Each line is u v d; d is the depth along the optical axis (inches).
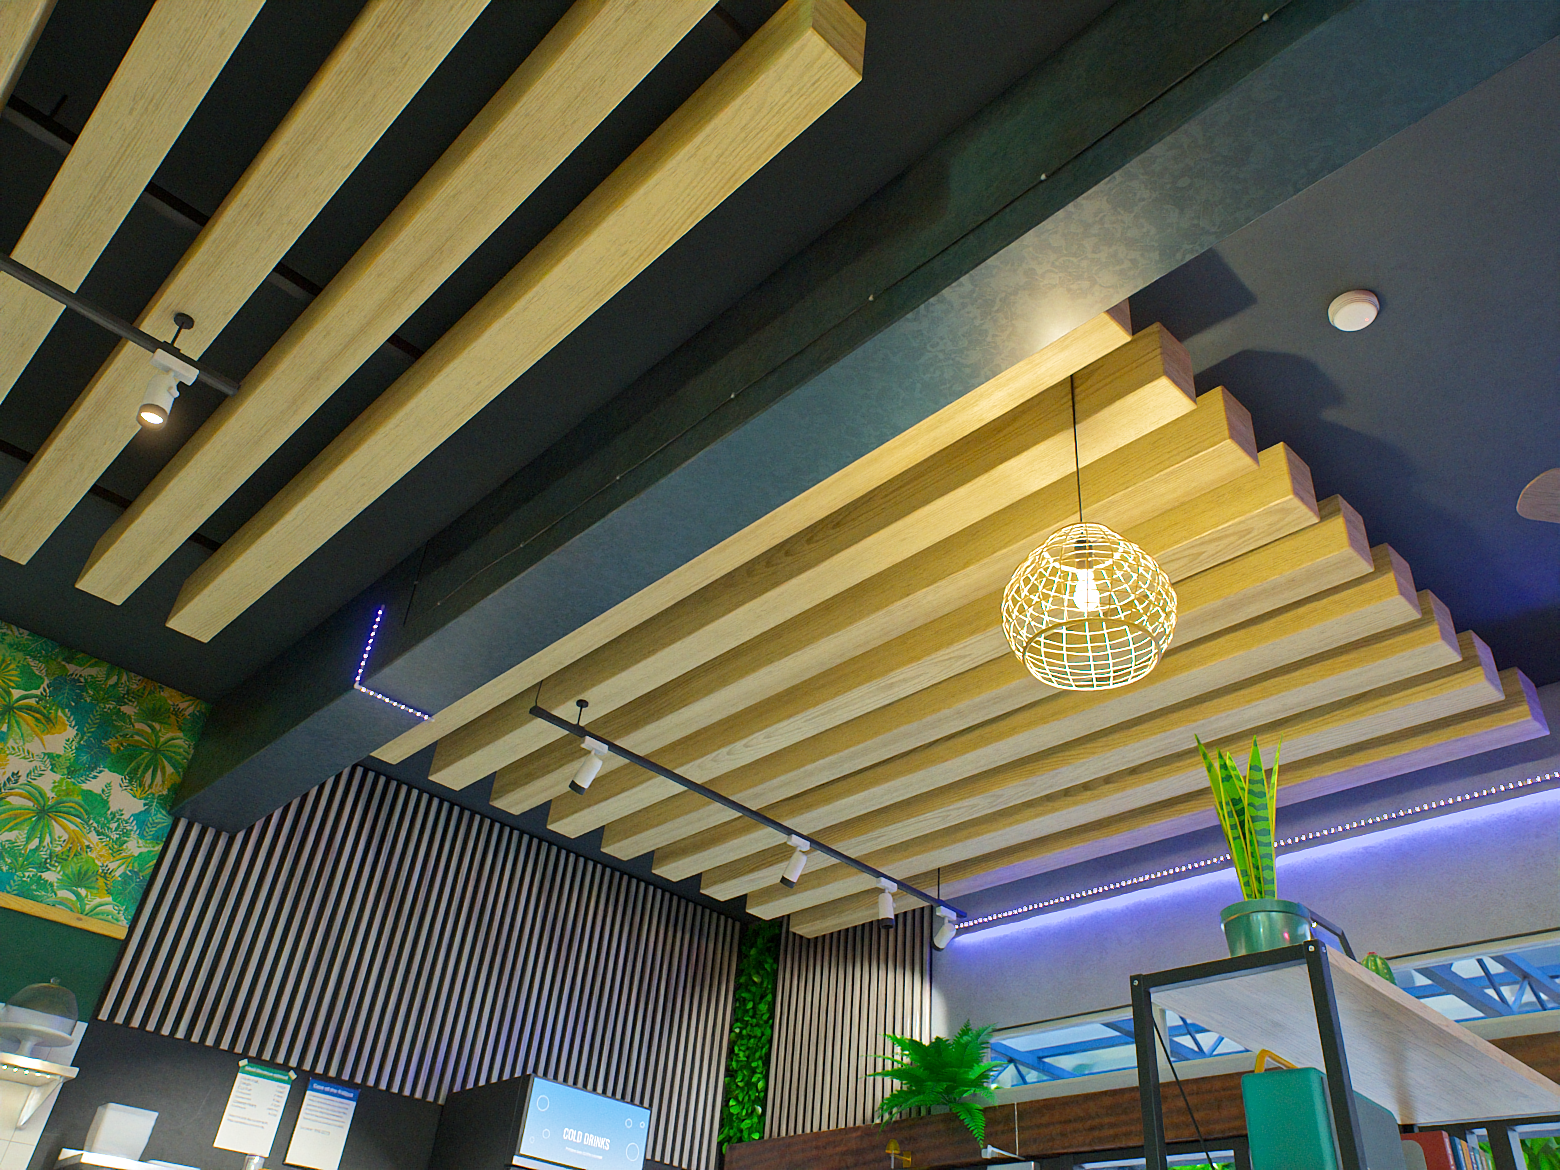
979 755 173.93
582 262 107.59
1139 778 178.35
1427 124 105.27
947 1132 206.36
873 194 114.60
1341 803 184.52
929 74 104.83
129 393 126.46
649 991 246.26
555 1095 194.55
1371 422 133.57
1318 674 152.13
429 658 151.06
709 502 122.18
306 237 124.68
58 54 110.59
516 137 98.01
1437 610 146.15
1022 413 125.82
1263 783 91.10
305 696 172.12
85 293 133.57
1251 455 121.31
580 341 133.05
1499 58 79.84
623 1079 234.89
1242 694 158.71
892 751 175.02
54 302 117.01
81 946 181.43
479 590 142.13
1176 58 88.92
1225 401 122.04
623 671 163.28
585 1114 196.94
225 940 194.97
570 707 172.16
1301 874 183.97
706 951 260.25
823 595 145.30
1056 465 123.75
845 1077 229.85
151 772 196.93
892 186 112.50
